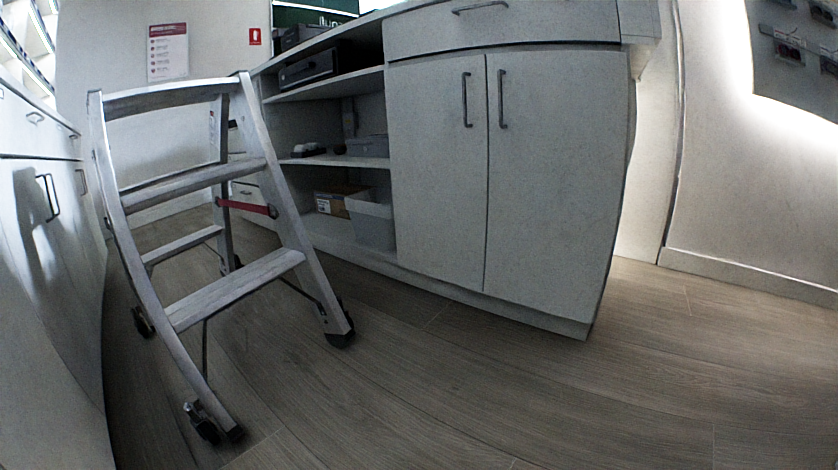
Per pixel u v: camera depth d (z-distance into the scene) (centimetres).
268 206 72.8
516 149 64.7
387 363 73.5
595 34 43.8
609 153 51.2
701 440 31.2
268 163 67.5
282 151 148.1
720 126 66.9
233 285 57.7
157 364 66.9
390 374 69.8
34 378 16.8
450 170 78.0
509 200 70.1
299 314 94.9
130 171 195.9
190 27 201.7
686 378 48.2
